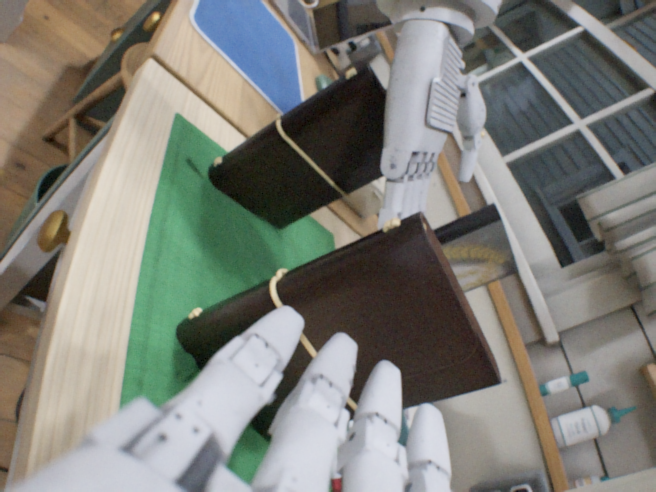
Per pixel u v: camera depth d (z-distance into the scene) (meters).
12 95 0.833
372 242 0.165
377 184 0.593
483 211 0.283
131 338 0.192
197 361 0.221
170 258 0.243
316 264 0.178
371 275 0.166
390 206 0.223
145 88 0.287
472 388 0.183
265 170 0.308
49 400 0.141
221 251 0.293
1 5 0.748
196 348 0.216
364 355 0.186
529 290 0.598
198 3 0.433
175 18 0.373
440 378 0.185
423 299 0.164
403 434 0.404
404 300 0.167
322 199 0.353
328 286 0.174
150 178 0.256
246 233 0.333
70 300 0.170
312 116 0.270
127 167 0.240
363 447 0.078
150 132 0.273
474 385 0.182
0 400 0.583
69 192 0.357
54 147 0.914
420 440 0.099
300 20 0.887
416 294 0.164
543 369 0.560
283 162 0.303
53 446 0.133
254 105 0.463
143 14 0.850
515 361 0.520
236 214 0.331
